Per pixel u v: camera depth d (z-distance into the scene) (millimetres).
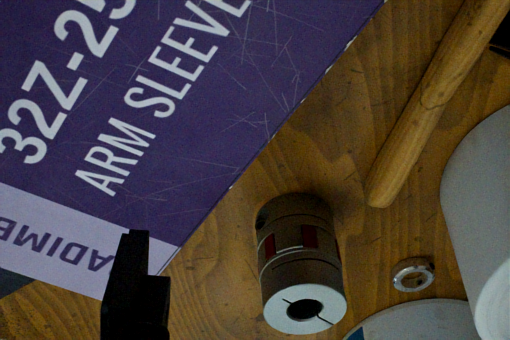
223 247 605
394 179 530
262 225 577
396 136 521
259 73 372
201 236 595
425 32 484
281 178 560
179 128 391
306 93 381
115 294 196
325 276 522
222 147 401
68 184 411
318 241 541
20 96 371
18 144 391
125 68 365
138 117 385
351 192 574
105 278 463
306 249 533
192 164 407
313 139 537
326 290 520
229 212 579
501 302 495
